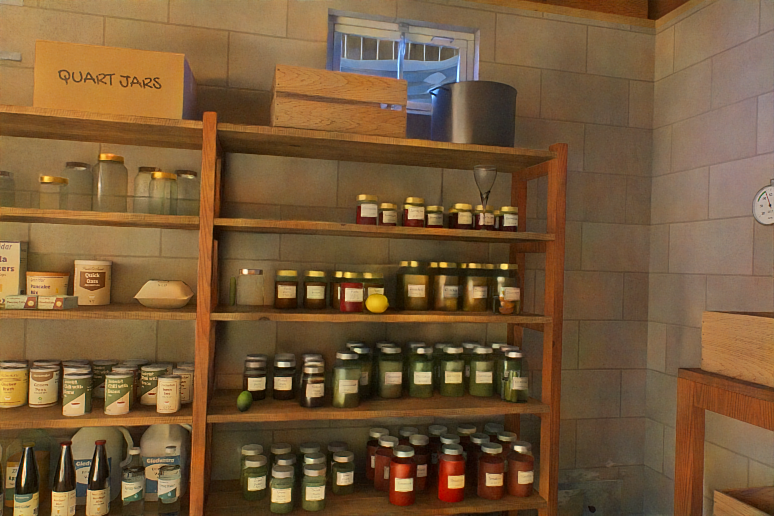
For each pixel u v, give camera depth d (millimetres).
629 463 2420
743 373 1419
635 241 2430
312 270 2115
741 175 1999
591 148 2383
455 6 2247
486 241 2179
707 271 2133
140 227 1966
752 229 1947
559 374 1948
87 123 1666
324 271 1957
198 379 1678
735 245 2014
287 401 1884
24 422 1573
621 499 2410
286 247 2093
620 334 2412
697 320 2173
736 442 1981
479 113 1925
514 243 2248
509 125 1976
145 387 1785
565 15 2358
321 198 2123
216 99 2038
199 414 1678
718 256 2085
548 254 1987
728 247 2043
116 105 1659
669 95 2362
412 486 1860
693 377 1521
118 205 1963
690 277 2215
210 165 1688
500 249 2287
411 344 2108
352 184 2150
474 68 2310
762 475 1878
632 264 2426
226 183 2045
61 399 1816
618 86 2414
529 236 1924
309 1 2116
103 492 1675
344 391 1803
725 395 1415
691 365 2195
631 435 2422
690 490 1515
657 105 2430
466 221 2001
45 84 1623
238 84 2056
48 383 1726
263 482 1869
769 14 1911
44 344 1909
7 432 1882
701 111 2189
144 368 1788
